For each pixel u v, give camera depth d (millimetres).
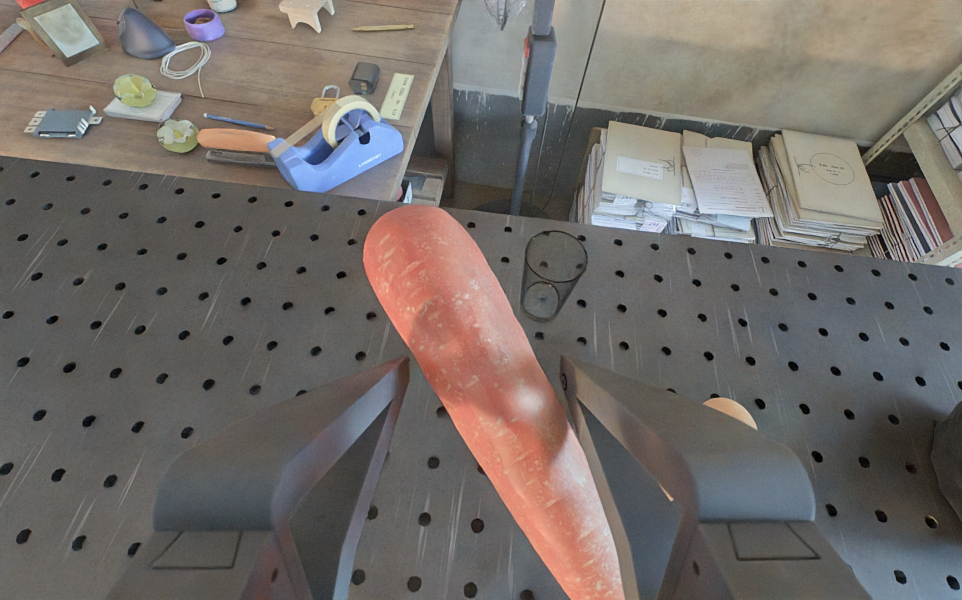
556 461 121
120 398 441
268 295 509
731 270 564
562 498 119
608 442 115
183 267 521
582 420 123
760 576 60
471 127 1509
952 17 1025
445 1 1007
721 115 1332
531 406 123
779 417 469
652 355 497
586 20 1150
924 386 497
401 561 384
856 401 483
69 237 534
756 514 67
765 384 487
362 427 103
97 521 387
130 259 523
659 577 93
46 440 418
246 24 918
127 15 798
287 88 822
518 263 551
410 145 779
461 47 1264
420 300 126
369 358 477
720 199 1215
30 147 712
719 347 507
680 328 517
